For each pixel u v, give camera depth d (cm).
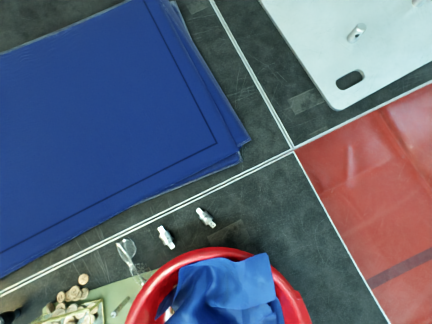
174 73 61.8
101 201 55.9
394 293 111.7
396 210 118.9
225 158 59.3
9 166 57.8
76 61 63.2
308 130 63.6
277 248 57.8
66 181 57.0
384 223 117.7
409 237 116.4
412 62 66.1
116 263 57.3
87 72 62.6
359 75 66.6
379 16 68.9
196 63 63.3
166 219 59.2
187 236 58.4
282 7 69.8
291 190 60.5
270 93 65.6
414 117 128.2
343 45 67.3
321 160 123.9
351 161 123.7
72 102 60.9
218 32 69.4
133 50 63.8
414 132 126.6
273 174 61.3
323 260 57.3
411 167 123.0
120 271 56.9
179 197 60.3
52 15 70.4
